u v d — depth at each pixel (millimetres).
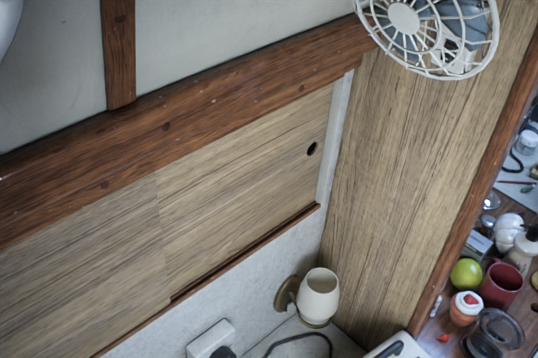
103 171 465
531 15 526
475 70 480
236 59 535
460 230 722
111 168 470
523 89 562
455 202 717
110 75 424
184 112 499
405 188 776
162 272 680
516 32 547
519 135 1663
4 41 333
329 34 603
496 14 417
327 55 620
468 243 1169
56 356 613
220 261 793
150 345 748
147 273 657
